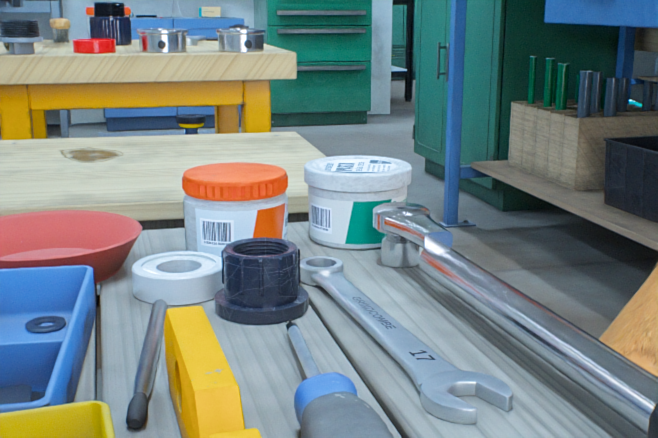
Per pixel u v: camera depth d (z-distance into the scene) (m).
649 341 0.948
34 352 0.379
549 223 2.922
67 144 1.046
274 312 0.467
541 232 2.809
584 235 2.775
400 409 0.373
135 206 0.753
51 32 5.050
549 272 2.398
